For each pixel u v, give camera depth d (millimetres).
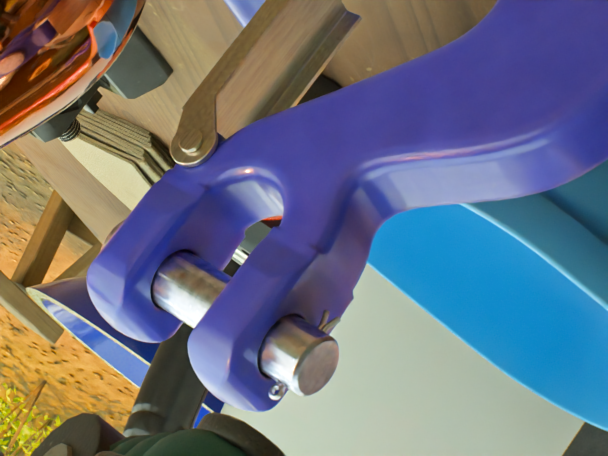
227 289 214
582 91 206
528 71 212
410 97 220
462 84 216
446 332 482
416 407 477
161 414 587
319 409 493
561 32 213
